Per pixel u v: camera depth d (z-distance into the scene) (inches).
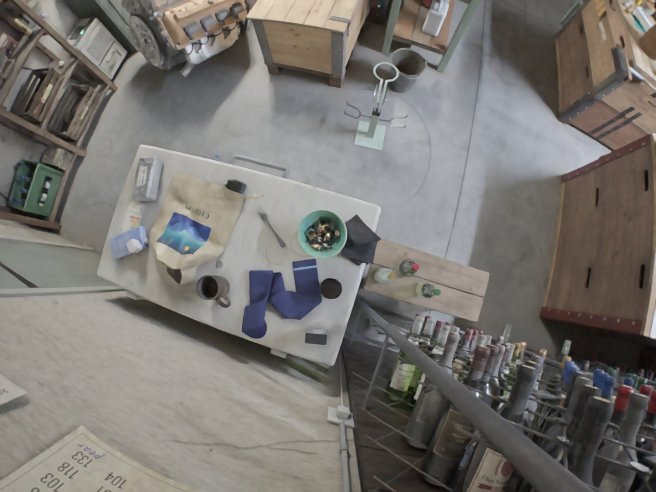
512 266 70.59
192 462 15.48
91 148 73.76
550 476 5.21
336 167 72.67
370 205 37.24
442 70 74.33
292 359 45.40
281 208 37.18
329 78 71.34
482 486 11.99
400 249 53.19
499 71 75.65
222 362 34.48
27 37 40.87
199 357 33.24
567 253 64.55
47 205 65.60
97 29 58.62
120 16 62.46
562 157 73.30
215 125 73.83
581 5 59.49
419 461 18.72
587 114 65.21
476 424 9.48
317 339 32.42
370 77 74.98
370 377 41.55
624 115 56.66
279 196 37.31
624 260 44.65
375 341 65.40
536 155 73.25
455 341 24.33
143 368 24.87
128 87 75.47
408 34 66.99
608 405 7.77
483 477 12.17
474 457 13.32
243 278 36.46
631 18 42.20
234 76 75.19
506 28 77.48
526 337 69.00
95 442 12.57
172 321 42.59
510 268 70.55
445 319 69.55
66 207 72.20
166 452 15.34
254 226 37.00
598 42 53.71
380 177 72.46
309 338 32.43
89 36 57.44
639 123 55.50
